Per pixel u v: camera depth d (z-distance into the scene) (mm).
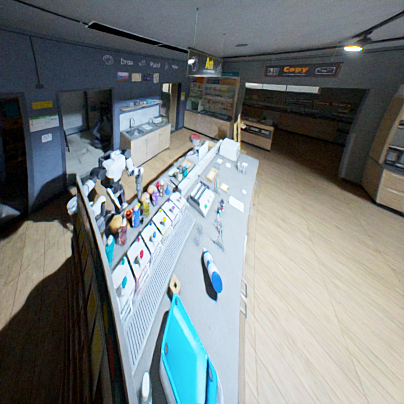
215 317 969
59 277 1714
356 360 1559
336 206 2765
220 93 4892
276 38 1859
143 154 3208
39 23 1583
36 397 1331
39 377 1372
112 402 509
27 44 1933
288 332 1555
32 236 2055
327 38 1997
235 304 1014
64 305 1574
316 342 1560
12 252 1950
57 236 2017
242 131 4539
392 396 1500
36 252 1909
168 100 8482
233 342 926
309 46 2445
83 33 1831
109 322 534
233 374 872
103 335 593
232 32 1578
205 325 946
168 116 7044
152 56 3699
